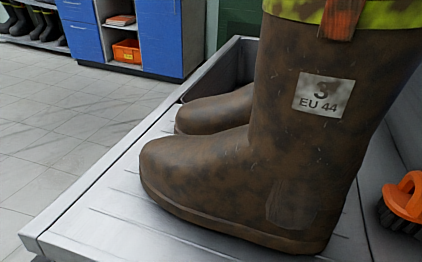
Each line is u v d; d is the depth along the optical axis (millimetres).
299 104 222
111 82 2679
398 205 376
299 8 187
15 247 1214
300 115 229
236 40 1200
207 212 356
